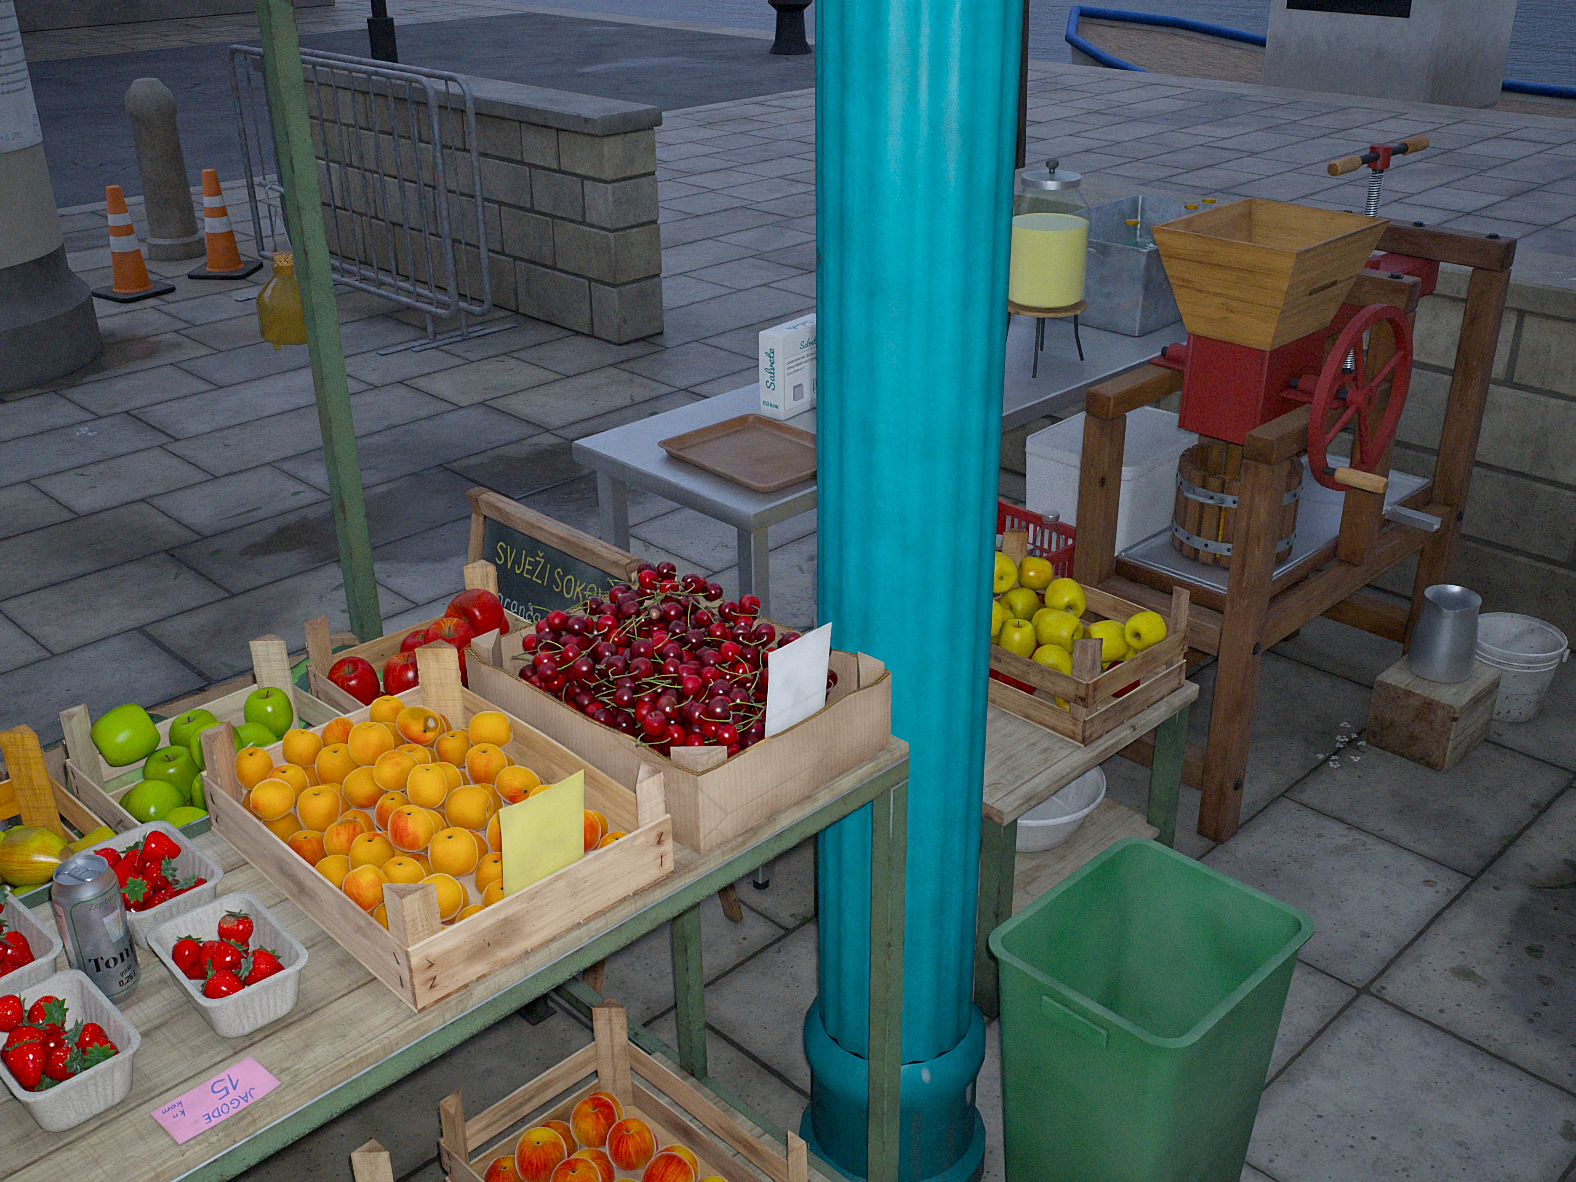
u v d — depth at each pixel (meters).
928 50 1.565
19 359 5.653
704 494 2.641
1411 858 3.042
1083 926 2.195
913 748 1.928
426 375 5.786
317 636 2.090
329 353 2.499
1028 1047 2.052
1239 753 3.005
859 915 2.067
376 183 6.955
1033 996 2.005
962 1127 2.249
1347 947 2.803
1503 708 3.480
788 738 1.629
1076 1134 2.048
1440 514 3.396
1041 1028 2.018
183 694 3.660
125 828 1.834
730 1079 2.520
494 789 1.612
